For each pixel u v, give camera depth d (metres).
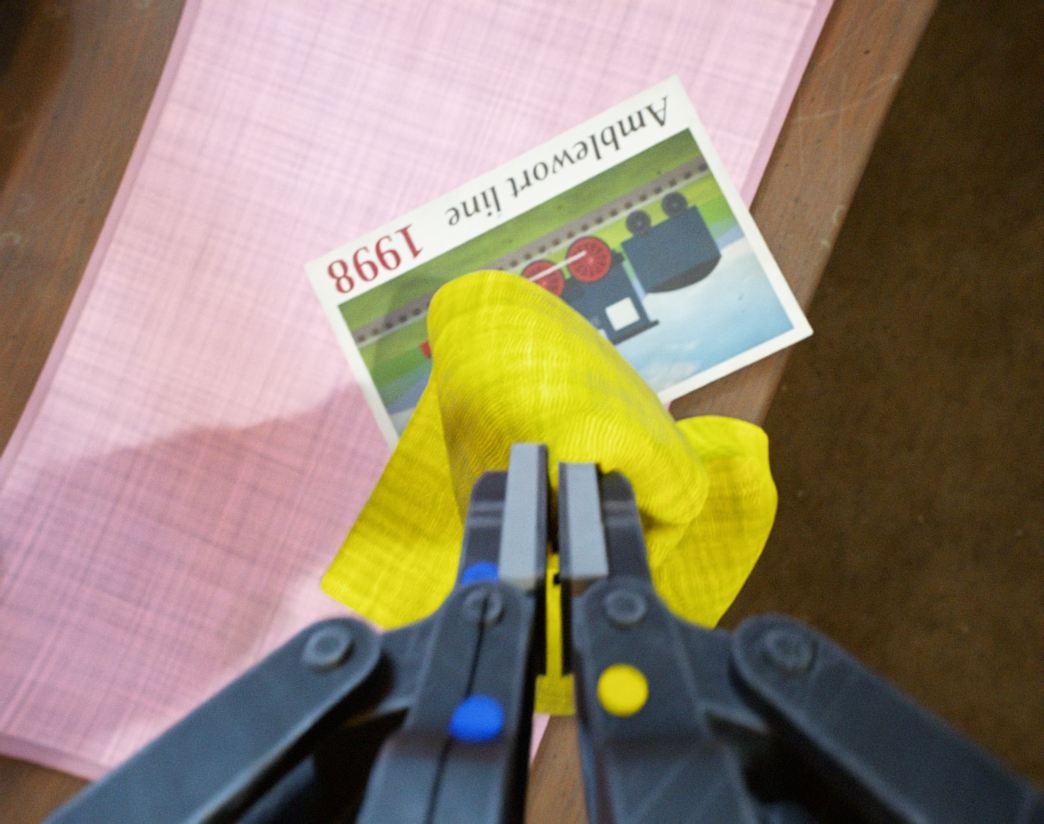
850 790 0.062
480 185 0.216
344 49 0.224
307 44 0.226
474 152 0.218
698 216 0.209
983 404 0.938
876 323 0.958
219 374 0.222
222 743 0.064
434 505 0.210
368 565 0.212
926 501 0.937
